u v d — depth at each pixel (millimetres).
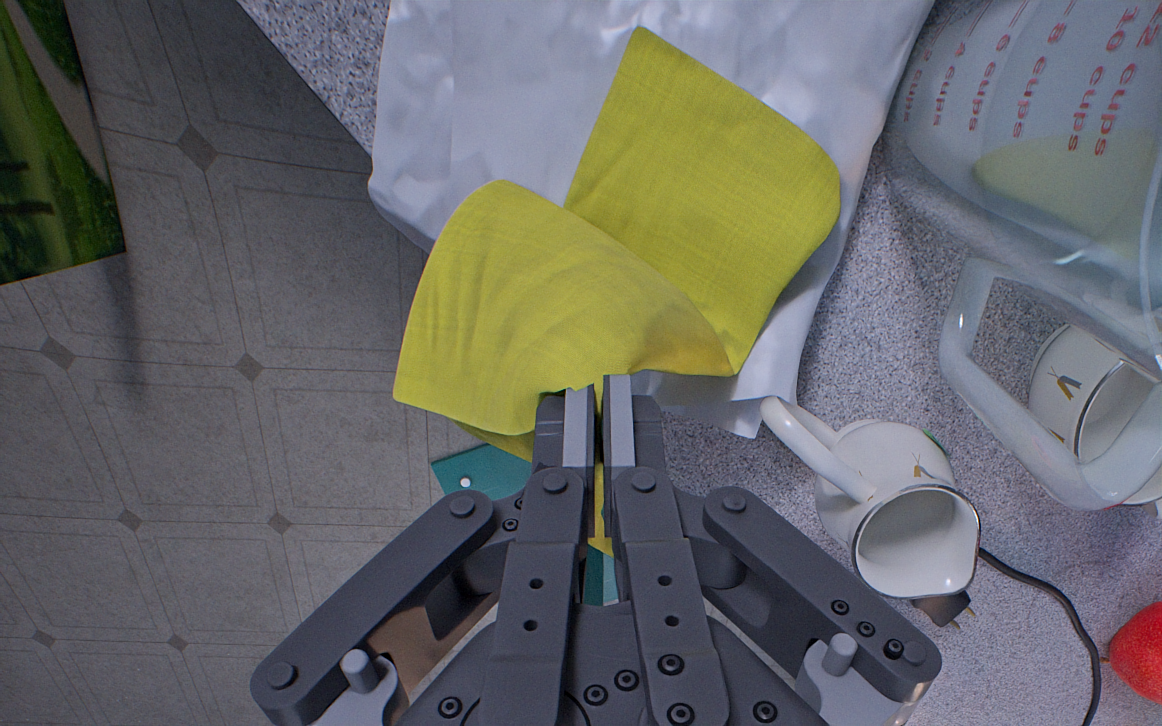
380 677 124
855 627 135
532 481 142
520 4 196
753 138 226
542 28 200
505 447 267
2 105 672
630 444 153
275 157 841
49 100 722
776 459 365
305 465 1170
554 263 183
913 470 305
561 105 215
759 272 256
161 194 847
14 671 1339
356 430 1147
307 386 1073
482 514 136
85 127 774
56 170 744
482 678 120
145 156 818
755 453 361
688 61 208
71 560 1192
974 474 386
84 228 799
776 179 235
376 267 968
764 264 254
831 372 335
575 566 133
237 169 843
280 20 207
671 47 204
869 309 314
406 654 134
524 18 198
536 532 136
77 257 797
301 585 1340
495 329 181
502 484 1263
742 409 307
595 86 212
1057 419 304
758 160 231
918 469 307
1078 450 302
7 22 665
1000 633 475
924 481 294
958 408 357
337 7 207
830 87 219
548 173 230
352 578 124
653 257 258
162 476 1121
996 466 384
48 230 748
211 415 1068
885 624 137
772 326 279
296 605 1370
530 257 186
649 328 186
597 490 199
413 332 208
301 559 1300
